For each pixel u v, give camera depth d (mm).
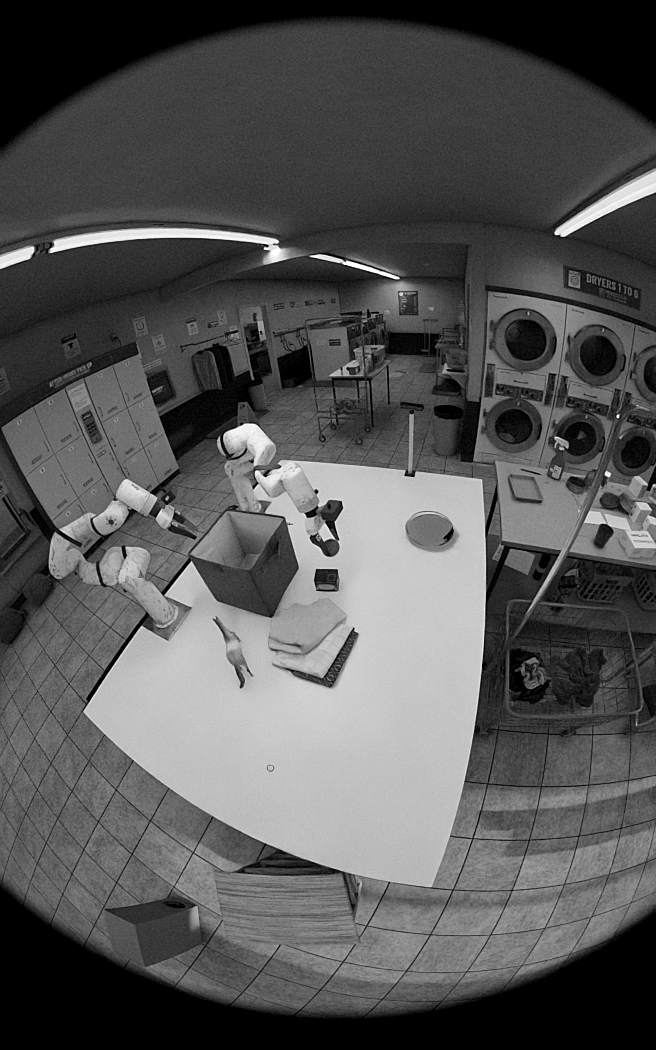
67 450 2250
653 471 2385
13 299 863
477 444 3216
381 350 4309
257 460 973
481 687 1490
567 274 1689
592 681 950
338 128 493
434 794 560
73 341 2225
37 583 2110
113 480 2883
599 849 470
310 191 1171
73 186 304
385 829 498
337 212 1642
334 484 1726
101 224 737
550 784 932
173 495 875
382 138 572
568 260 1590
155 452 3404
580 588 1595
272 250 2448
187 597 1171
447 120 373
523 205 1085
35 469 1931
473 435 3168
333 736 729
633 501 1325
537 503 1412
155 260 1805
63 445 2193
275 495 949
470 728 694
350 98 289
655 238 622
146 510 854
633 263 1230
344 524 1449
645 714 998
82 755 1108
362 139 586
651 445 2209
